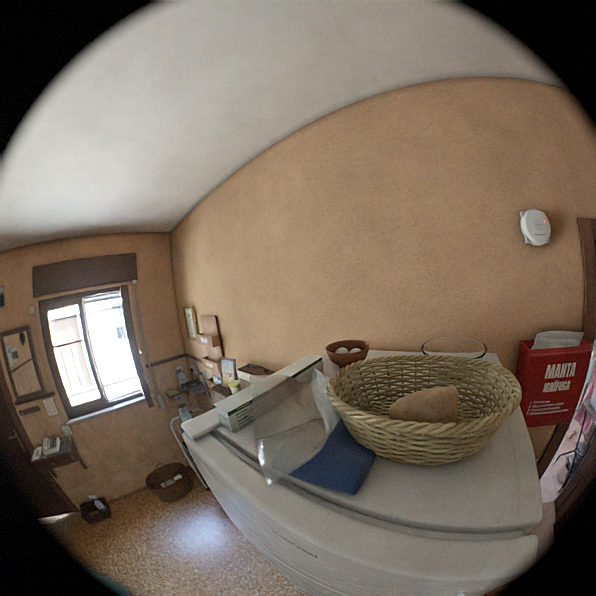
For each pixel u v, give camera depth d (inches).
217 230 49.03
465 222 19.18
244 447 11.35
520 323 16.45
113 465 41.45
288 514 6.41
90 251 44.92
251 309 44.70
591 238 6.77
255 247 41.05
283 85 18.58
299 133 30.22
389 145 22.30
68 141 9.36
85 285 43.82
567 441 24.41
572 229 9.17
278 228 36.65
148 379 62.79
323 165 29.03
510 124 10.46
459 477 6.05
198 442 11.69
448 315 22.50
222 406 13.26
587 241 7.44
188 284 64.46
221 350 54.93
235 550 31.45
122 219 45.51
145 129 18.60
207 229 52.20
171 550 24.34
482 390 10.05
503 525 2.27
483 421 5.64
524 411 13.34
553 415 10.28
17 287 19.20
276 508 6.77
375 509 6.00
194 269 59.98
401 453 7.93
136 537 22.94
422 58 10.59
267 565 27.16
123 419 51.17
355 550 4.16
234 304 48.42
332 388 11.67
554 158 7.75
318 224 31.65
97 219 37.75
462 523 3.59
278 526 6.26
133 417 54.77
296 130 30.44
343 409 9.40
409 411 10.13
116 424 48.26
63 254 35.68
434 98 15.76
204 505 48.63
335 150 27.22
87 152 14.85
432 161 19.59
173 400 70.08
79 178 19.04
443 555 2.59
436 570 2.05
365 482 7.74
